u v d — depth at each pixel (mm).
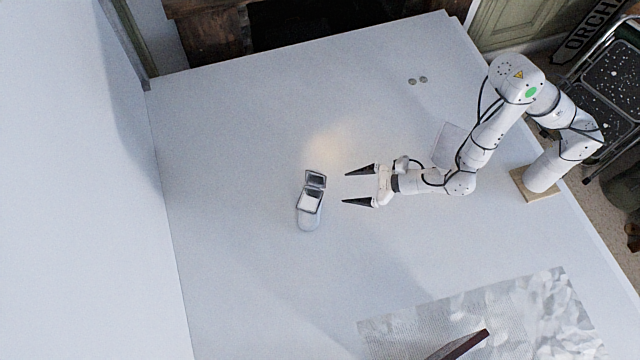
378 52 1782
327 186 1503
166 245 1306
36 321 507
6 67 613
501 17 2490
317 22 2392
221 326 1291
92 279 699
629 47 2152
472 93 1693
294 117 1632
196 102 1657
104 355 663
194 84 1696
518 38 2703
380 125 1620
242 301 1324
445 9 2059
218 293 1334
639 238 2299
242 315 1306
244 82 1703
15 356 451
